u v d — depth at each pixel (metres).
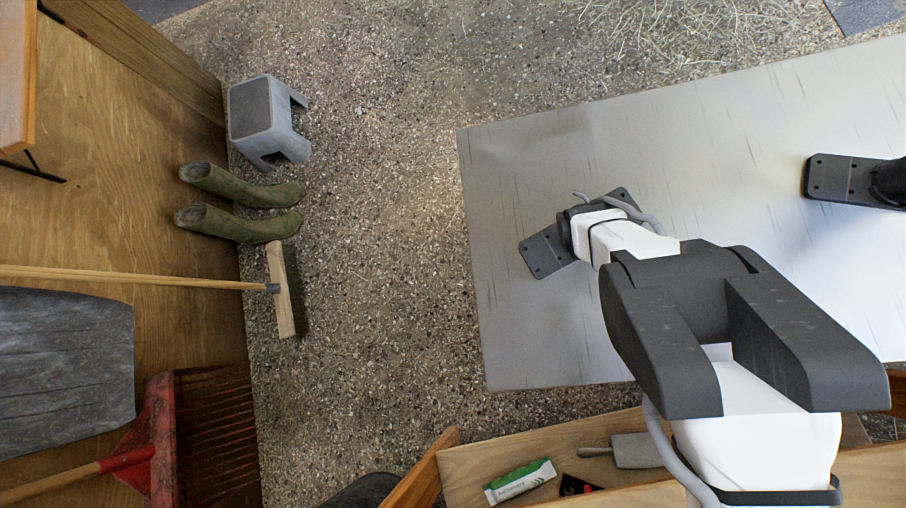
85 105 1.242
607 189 0.635
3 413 0.804
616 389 1.298
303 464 1.464
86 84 1.267
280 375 1.563
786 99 0.607
